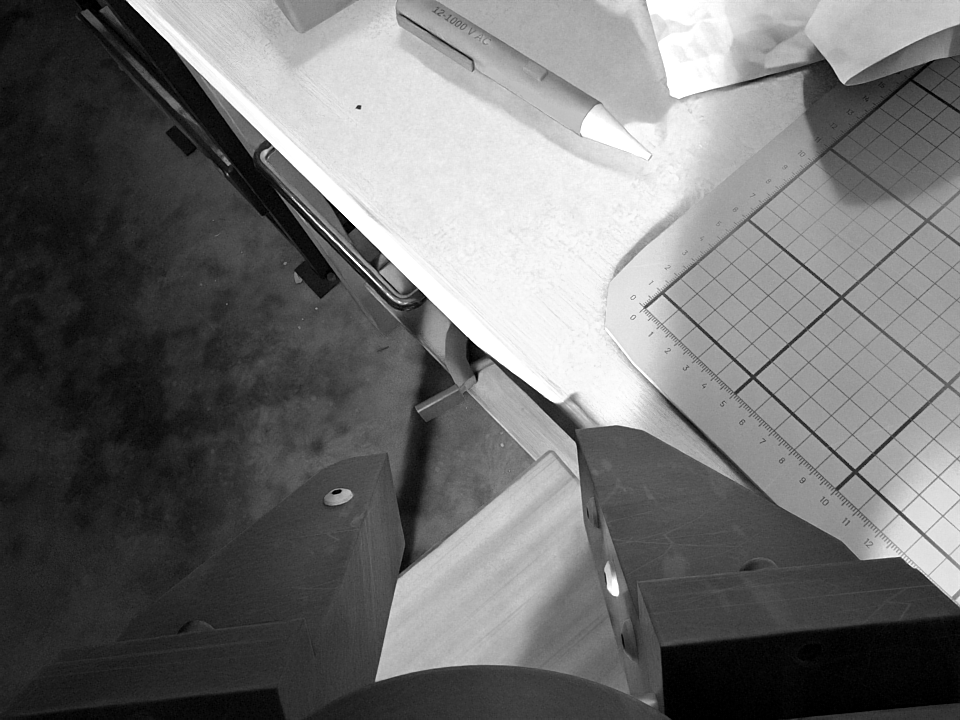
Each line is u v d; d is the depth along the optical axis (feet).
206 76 1.269
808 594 0.266
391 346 4.202
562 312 0.941
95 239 4.747
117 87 5.171
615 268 0.952
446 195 1.023
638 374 0.900
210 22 1.198
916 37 0.829
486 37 1.041
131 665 0.279
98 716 0.260
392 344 4.206
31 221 4.869
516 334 0.939
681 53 1.014
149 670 0.274
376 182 1.047
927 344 0.853
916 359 0.849
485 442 3.938
